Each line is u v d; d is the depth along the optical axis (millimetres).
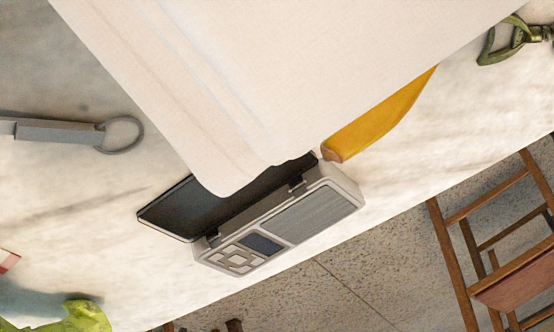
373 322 2903
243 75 136
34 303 429
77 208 350
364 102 149
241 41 131
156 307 482
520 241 2641
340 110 149
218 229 398
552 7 316
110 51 140
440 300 2944
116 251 399
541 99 391
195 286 468
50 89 271
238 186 166
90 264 404
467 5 133
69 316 420
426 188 443
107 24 138
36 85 266
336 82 144
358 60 141
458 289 1707
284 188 380
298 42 135
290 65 138
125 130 309
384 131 211
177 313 501
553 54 353
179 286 462
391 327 3058
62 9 134
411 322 3095
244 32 130
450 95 360
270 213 381
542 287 1821
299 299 2405
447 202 2089
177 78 148
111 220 369
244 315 2392
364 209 441
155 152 330
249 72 136
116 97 289
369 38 137
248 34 130
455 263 1747
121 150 318
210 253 400
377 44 138
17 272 388
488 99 374
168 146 329
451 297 2963
